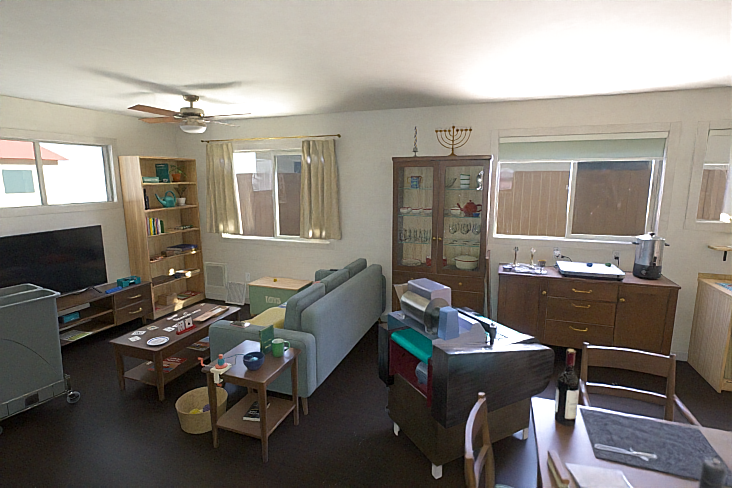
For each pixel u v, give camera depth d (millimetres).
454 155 3691
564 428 1458
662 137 3340
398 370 2412
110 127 4323
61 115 3840
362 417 2728
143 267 4541
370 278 3828
